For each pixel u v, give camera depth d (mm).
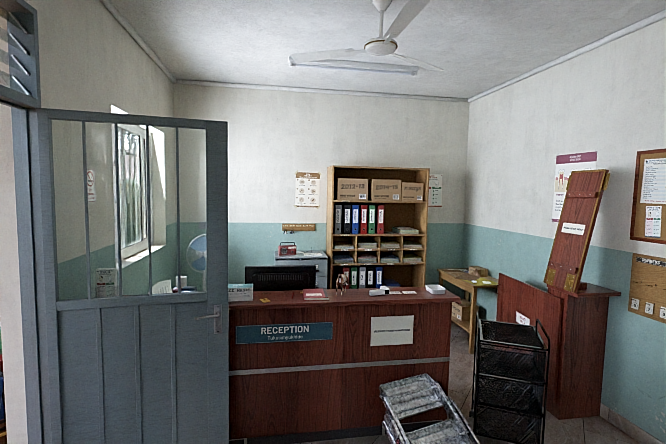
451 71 3668
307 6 2425
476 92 4414
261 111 4315
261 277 2571
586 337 2772
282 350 2380
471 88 4250
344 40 2961
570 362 2766
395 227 4616
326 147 4479
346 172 4524
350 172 4533
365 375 2493
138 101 3030
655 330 2460
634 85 2609
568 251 2739
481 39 2892
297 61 2579
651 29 2495
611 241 2778
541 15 2487
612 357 2765
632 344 2614
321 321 2409
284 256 4091
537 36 2818
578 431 2661
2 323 1784
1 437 1919
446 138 4733
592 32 2731
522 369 2429
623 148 2687
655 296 2445
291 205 4465
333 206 4174
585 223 2648
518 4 2348
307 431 2455
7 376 1807
